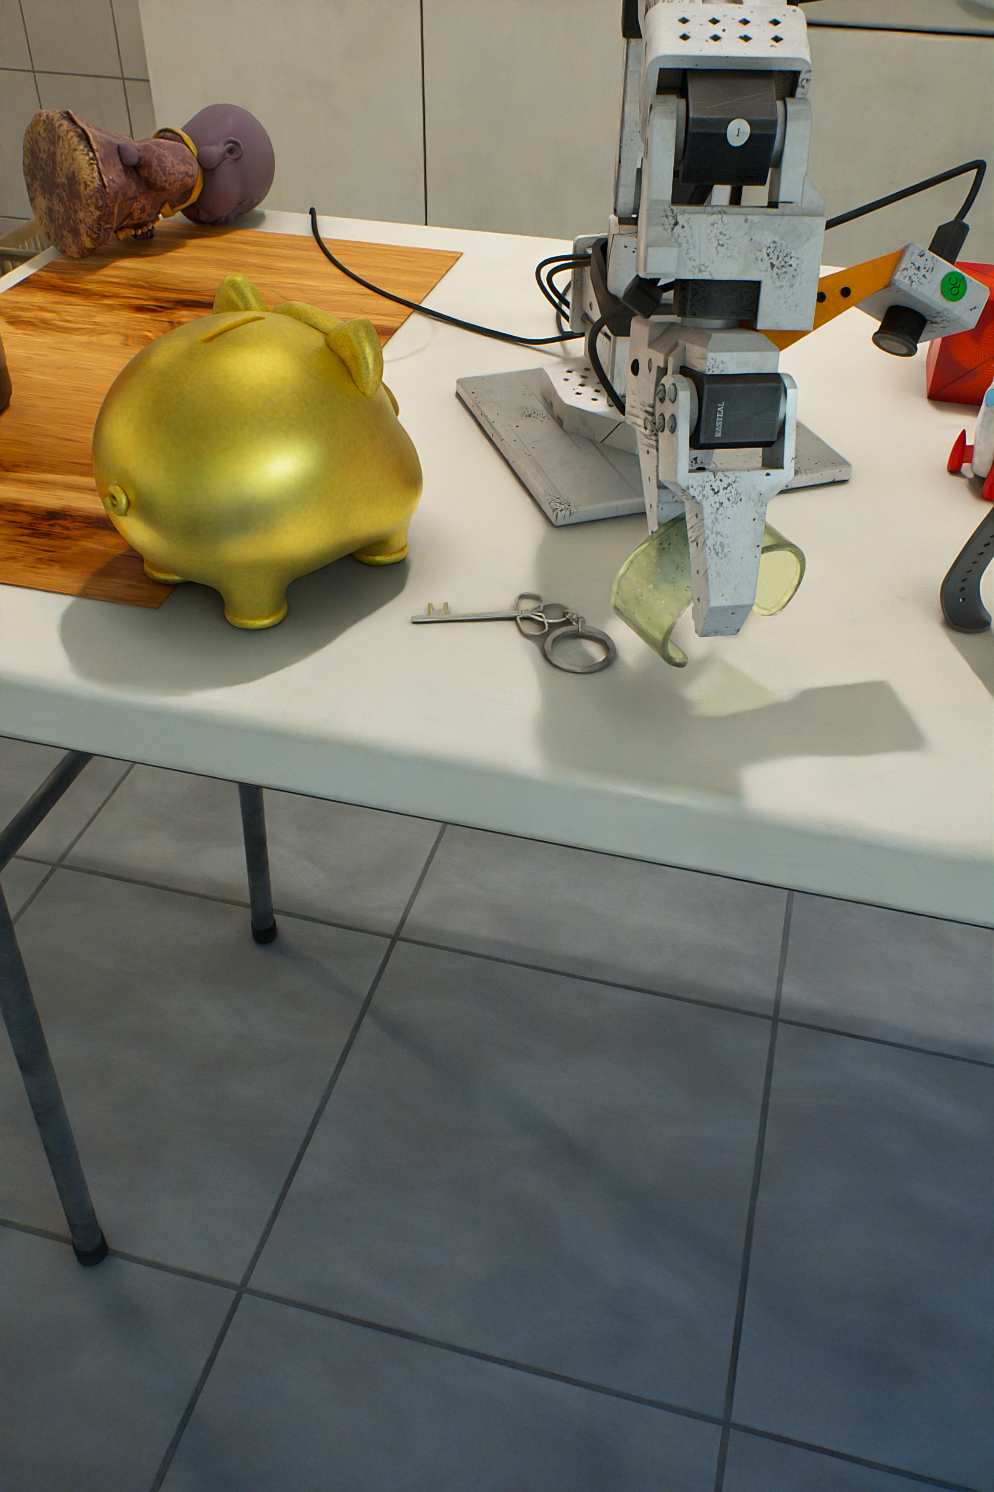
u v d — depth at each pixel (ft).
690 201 1.472
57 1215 3.715
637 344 1.510
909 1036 4.249
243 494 1.608
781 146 1.341
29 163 2.870
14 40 8.468
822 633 1.794
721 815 1.528
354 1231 3.688
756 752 1.590
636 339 1.511
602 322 1.538
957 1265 3.627
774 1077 4.115
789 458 1.424
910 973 4.460
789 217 1.353
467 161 6.324
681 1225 3.713
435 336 2.609
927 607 1.849
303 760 1.654
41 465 2.147
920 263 1.441
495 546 1.968
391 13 5.994
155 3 6.247
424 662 1.730
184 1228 3.688
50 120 2.743
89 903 4.672
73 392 2.371
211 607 1.828
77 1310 3.498
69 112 2.755
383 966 4.462
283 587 1.762
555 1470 3.196
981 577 1.914
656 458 1.542
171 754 1.713
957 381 2.362
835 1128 3.971
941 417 2.341
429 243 3.051
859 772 1.562
